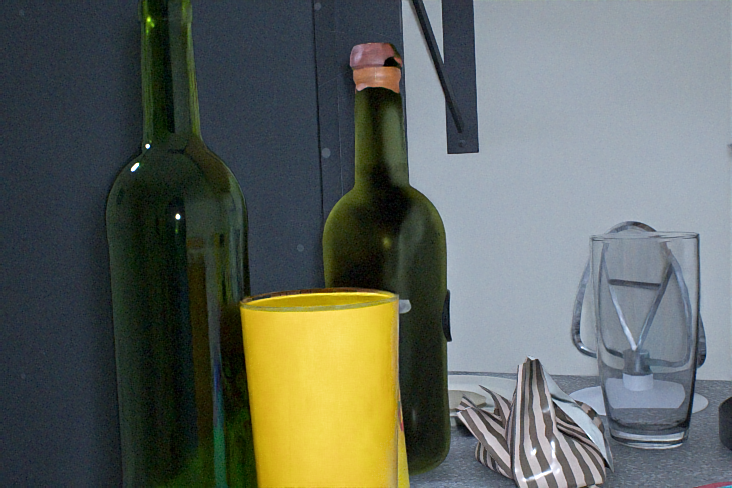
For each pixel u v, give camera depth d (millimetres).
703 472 589
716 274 848
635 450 643
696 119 845
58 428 1348
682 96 848
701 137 844
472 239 932
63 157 1308
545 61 892
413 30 939
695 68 842
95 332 1310
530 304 915
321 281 1171
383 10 941
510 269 920
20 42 1322
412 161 950
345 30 959
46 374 1349
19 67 1326
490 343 933
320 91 980
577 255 894
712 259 848
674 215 858
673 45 847
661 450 640
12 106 1336
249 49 1185
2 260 1364
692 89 844
